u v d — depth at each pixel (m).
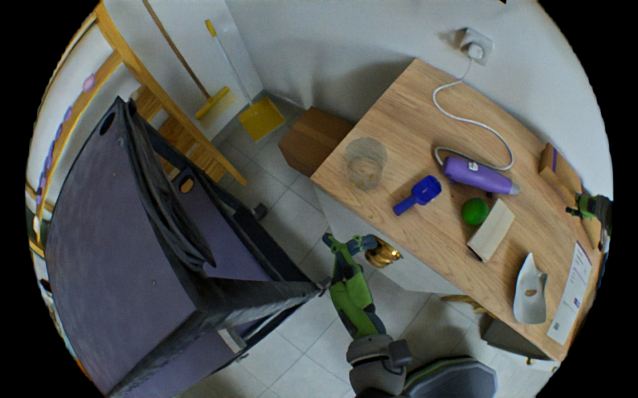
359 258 1.236
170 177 1.404
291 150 1.226
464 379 0.704
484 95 0.572
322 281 1.112
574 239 0.369
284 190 1.422
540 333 0.315
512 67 0.411
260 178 1.471
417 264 0.515
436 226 0.465
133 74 0.760
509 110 0.533
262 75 1.470
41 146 0.398
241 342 0.302
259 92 1.632
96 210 0.298
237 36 1.161
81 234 0.290
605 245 0.268
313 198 1.381
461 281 0.418
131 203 0.286
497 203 0.429
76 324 0.225
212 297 0.243
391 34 0.632
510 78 0.445
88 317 0.230
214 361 0.280
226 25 1.046
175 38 0.860
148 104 0.752
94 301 0.240
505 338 0.750
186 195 0.724
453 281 0.425
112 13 0.415
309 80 1.192
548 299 0.344
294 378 1.047
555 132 0.420
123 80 0.761
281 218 1.366
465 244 0.442
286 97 1.540
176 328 0.218
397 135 0.547
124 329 0.221
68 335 0.210
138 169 0.292
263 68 1.376
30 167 0.307
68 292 0.253
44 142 0.418
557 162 0.404
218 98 1.296
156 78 0.927
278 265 1.085
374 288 1.172
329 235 0.361
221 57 1.183
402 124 0.556
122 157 0.324
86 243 0.280
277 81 1.420
